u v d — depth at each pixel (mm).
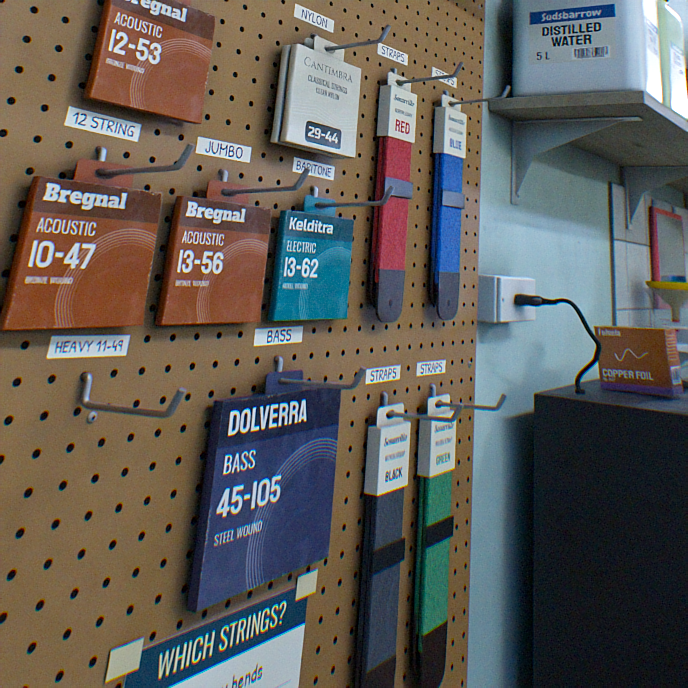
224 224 653
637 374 1139
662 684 902
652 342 1141
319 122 760
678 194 2075
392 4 957
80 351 544
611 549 973
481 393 1050
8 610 479
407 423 823
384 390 831
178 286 603
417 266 919
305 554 673
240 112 710
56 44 563
